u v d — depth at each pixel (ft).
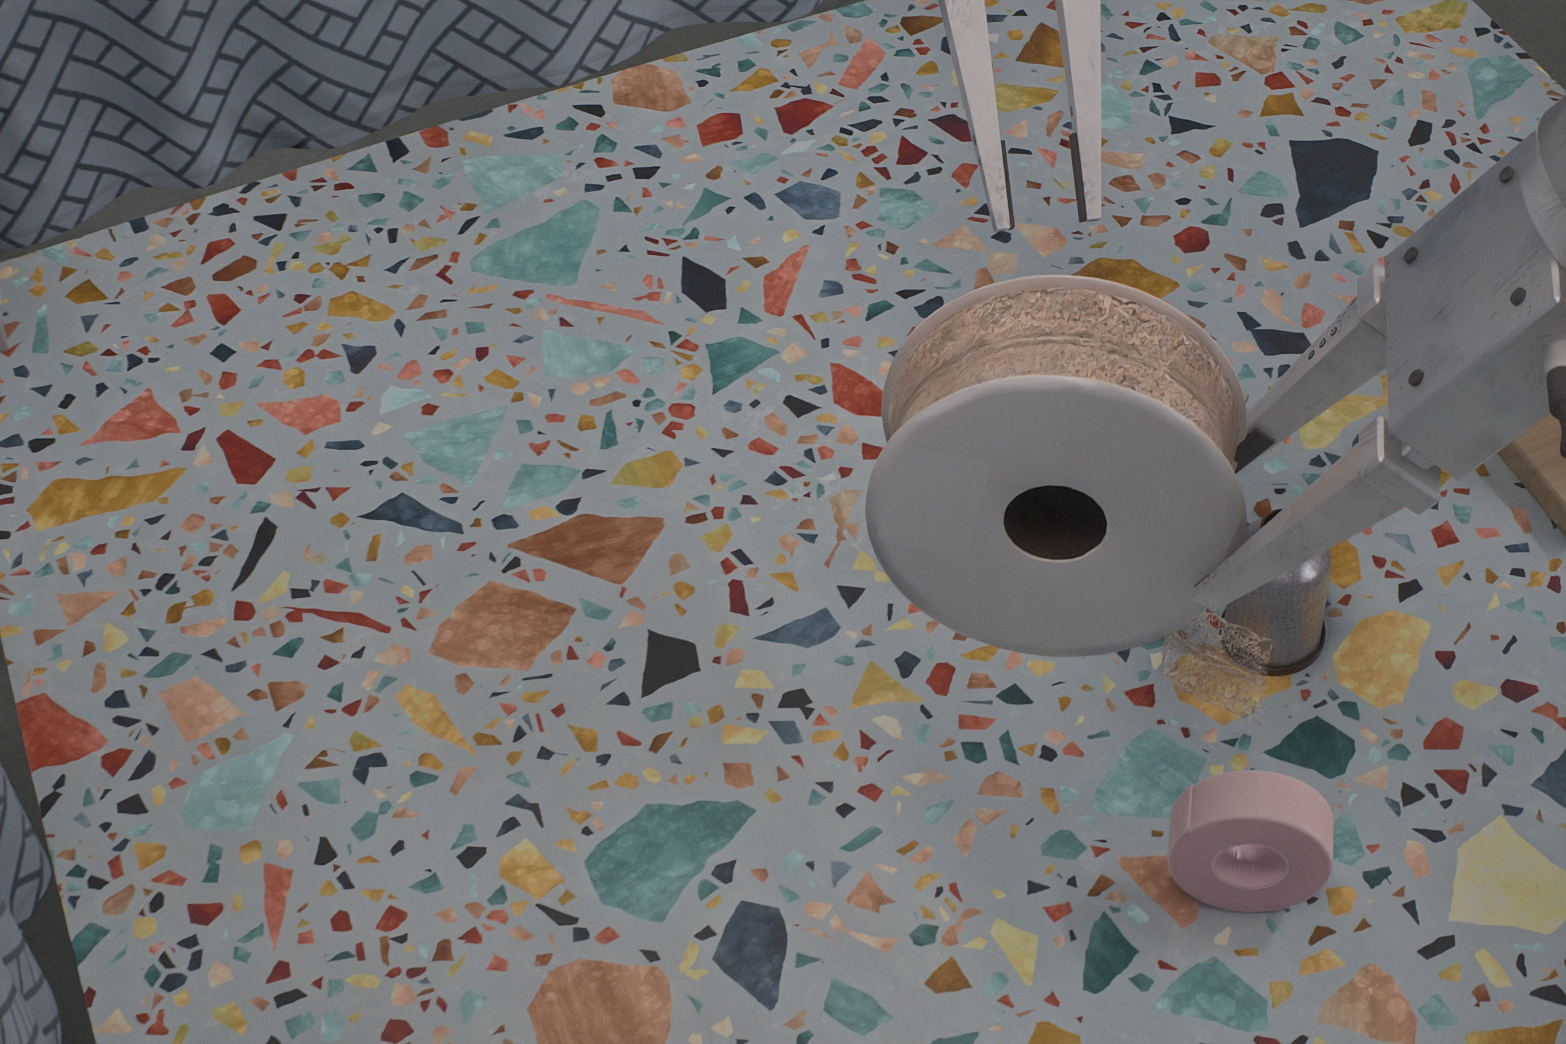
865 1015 3.348
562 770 3.676
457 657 3.842
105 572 4.022
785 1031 3.340
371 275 4.483
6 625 3.956
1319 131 4.577
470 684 3.803
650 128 4.718
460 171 4.672
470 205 4.599
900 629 3.816
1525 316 2.469
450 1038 3.368
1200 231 4.402
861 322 4.299
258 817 3.654
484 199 4.608
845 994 3.373
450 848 3.591
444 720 3.757
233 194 4.680
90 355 4.394
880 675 3.757
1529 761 3.548
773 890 3.501
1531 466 3.876
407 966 3.454
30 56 4.376
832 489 4.030
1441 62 4.702
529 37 4.748
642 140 4.694
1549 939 3.336
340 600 3.941
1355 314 2.834
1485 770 3.544
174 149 4.634
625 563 3.952
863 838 3.552
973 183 4.537
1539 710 3.611
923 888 3.485
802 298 4.352
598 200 4.580
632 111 4.759
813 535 3.964
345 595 3.948
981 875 3.492
